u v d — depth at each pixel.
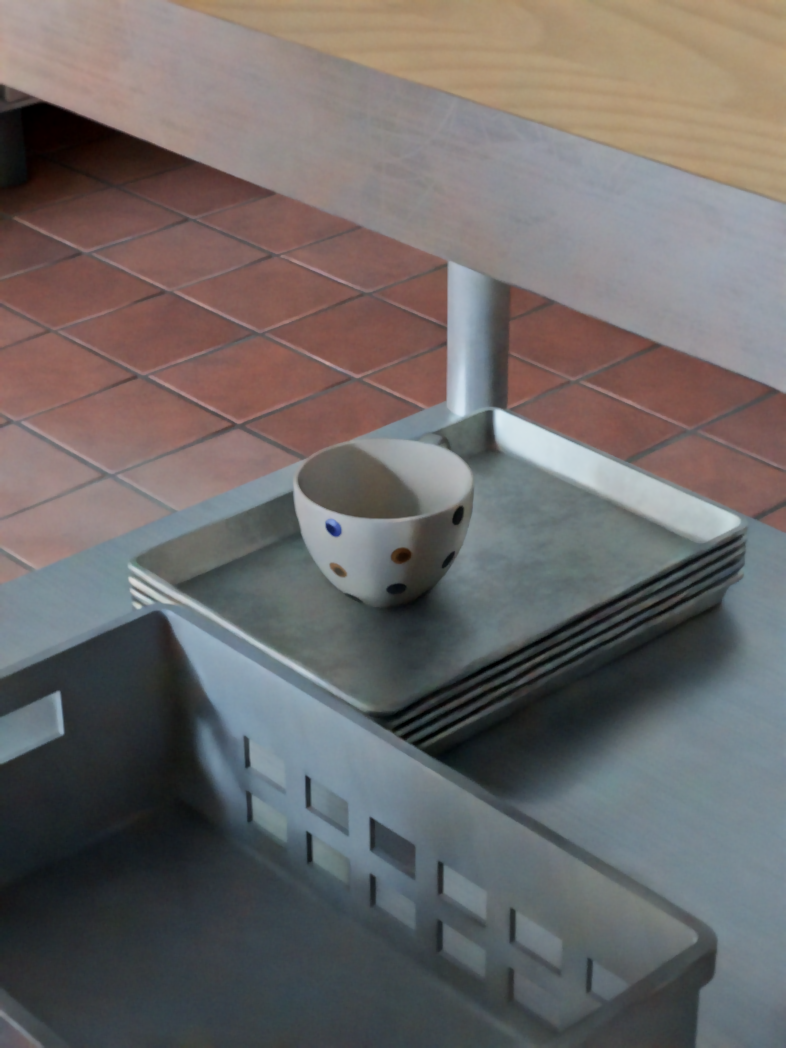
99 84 0.635
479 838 1.079
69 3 0.632
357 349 2.396
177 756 1.269
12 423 2.248
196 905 1.202
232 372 2.348
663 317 0.502
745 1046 1.111
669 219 0.491
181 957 1.164
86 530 2.051
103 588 1.503
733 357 0.490
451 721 1.306
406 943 1.157
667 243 0.493
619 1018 0.939
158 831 1.259
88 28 0.630
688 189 0.484
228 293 2.531
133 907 1.200
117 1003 1.134
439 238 0.549
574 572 1.446
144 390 2.309
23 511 2.087
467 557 1.464
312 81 0.565
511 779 1.309
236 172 0.601
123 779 1.253
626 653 1.429
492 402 1.724
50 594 1.496
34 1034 0.929
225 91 0.593
